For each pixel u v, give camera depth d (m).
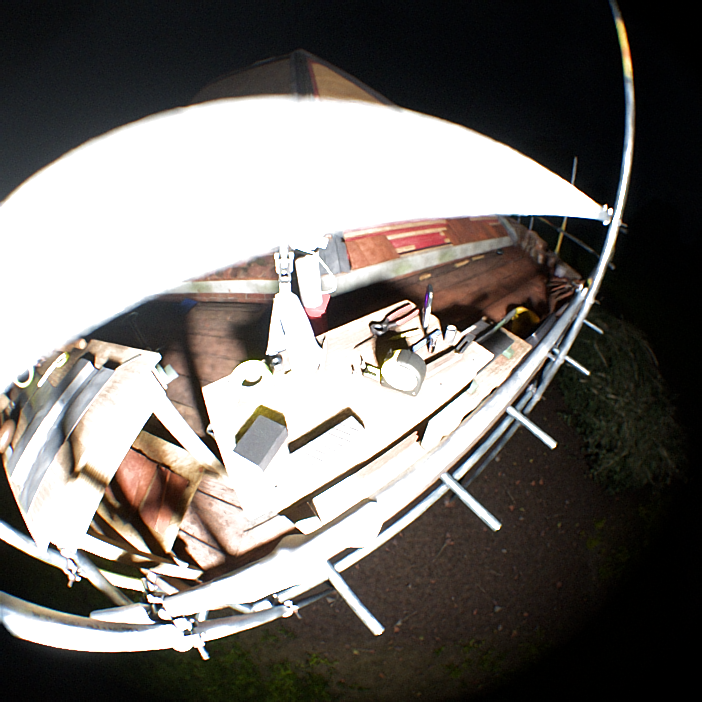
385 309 0.849
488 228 2.852
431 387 0.588
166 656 0.934
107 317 2.384
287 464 0.446
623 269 13.201
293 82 2.325
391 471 0.918
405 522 0.995
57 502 0.199
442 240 2.431
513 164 0.101
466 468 1.182
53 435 0.282
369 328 0.768
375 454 0.561
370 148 0.058
